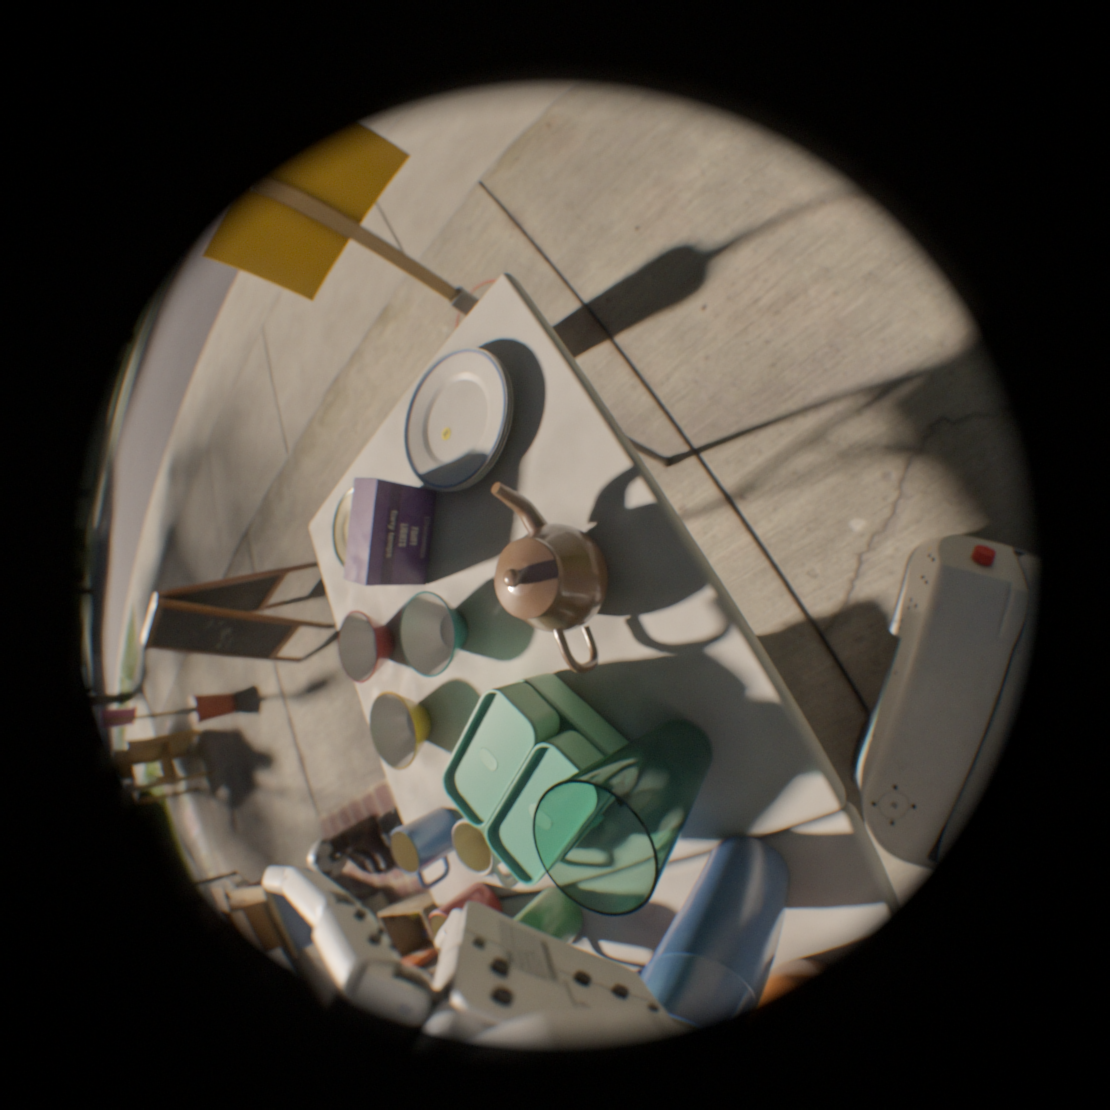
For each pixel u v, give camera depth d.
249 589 2.196
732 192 1.153
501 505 0.658
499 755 0.497
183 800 4.612
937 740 0.603
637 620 0.528
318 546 0.975
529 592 0.464
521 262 1.616
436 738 0.729
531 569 0.463
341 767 2.253
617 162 1.379
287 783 2.662
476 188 1.791
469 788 0.523
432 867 0.734
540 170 1.580
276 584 2.334
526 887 0.613
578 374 0.592
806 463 1.059
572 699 0.547
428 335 1.919
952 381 0.862
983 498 0.832
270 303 3.130
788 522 1.082
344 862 2.126
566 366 0.598
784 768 0.428
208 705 3.002
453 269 1.845
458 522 0.711
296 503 2.606
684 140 1.233
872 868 0.371
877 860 0.377
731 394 1.168
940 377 0.878
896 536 0.941
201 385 4.204
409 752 0.720
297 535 2.582
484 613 0.672
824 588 1.030
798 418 1.069
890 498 0.949
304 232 0.854
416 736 0.665
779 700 0.436
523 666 0.626
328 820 2.331
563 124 1.522
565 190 1.506
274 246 0.846
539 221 1.572
